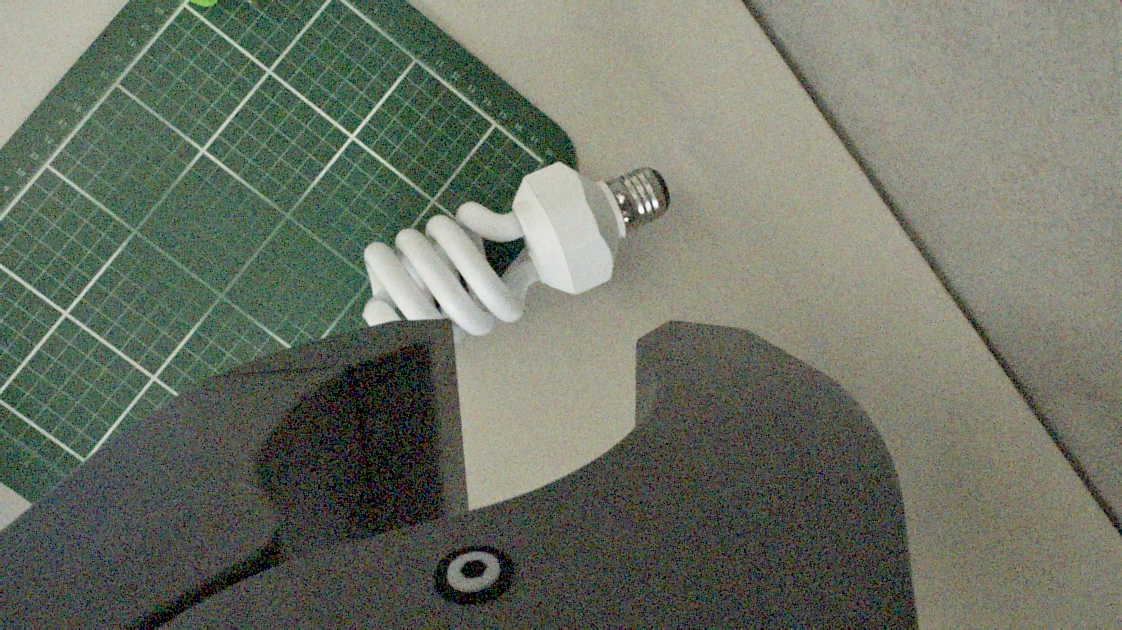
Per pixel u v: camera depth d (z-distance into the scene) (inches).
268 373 3.33
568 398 13.53
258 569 1.99
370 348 3.85
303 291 12.84
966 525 14.45
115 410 12.49
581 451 13.56
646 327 13.70
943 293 14.38
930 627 14.37
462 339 11.89
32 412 12.34
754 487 2.24
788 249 14.01
